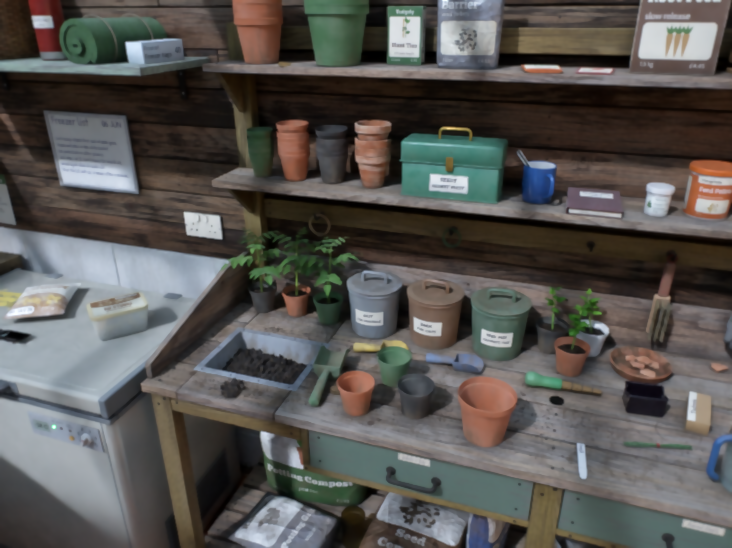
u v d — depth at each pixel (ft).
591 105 4.872
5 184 7.468
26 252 7.866
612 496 3.881
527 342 5.566
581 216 4.545
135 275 7.366
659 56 4.197
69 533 6.167
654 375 4.974
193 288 7.134
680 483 3.919
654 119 4.763
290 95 5.718
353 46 4.820
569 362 4.962
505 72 4.401
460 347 5.493
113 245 7.305
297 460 6.463
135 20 5.491
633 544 4.052
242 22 4.937
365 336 5.642
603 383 4.959
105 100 6.457
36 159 7.142
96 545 6.085
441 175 4.894
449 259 5.864
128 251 7.242
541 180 4.719
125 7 6.140
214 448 6.990
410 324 5.544
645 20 4.147
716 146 4.694
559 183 5.214
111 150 6.674
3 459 6.010
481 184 4.814
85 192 7.091
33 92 6.740
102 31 5.105
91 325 6.264
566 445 4.262
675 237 5.077
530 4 4.742
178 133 6.318
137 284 7.417
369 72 4.703
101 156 6.756
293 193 5.303
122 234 7.168
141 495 5.749
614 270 5.362
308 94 5.658
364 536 5.982
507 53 4.932
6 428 5.761
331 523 6.119
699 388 4.888
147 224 6.974
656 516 3.900
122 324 5.981
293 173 5.442
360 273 5.808
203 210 6.619
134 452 5.558
